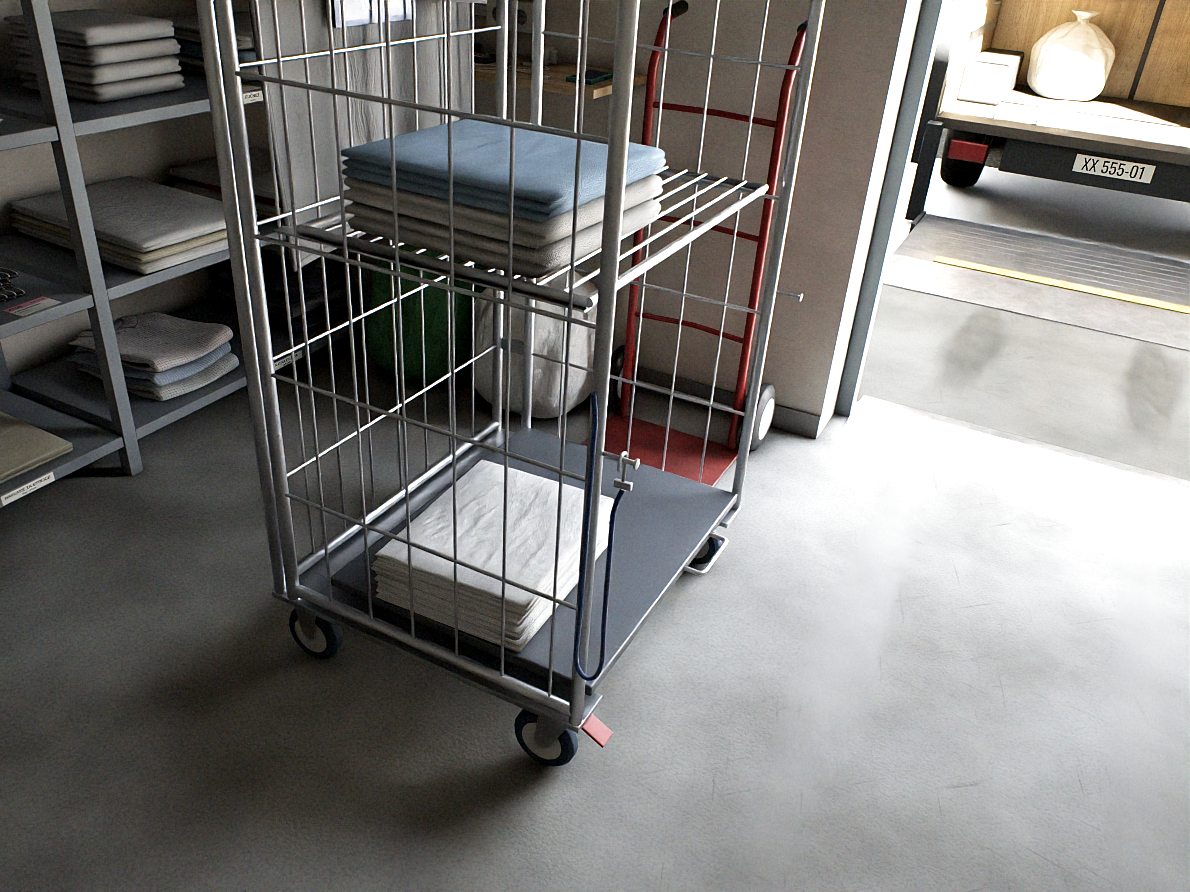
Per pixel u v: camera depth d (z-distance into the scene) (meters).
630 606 1.822
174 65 2.387
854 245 2.591
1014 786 1.779
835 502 2.586
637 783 1.730
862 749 1.833
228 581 2.143
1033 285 4.096
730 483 2.636
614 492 2.163
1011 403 3.182
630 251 1.459
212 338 2.692
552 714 1.637
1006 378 3.352
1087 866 1.638
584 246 1.390
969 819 1.707
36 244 2.486
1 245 2.464
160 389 2.574
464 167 1.352
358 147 1.409
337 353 3.187
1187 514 2.637
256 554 2.233
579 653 1.536
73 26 2.170
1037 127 4.659
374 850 1.577
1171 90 5.493
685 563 1.954
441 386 3.028
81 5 2.554
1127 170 4.503
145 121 2.224
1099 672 2.065
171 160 2.941
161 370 2.543
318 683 1.892
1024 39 5.721
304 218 1.681
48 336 2.742
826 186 2.559
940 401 3.161
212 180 2.822
